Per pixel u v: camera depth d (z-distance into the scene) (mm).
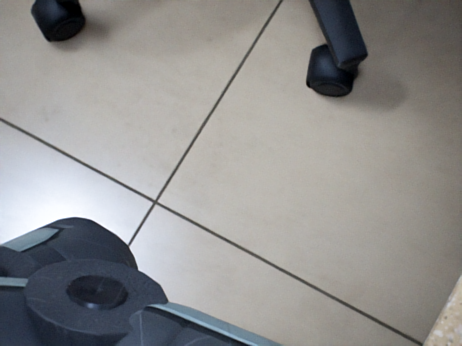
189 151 1319
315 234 1268
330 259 1257
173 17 1380
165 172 1314
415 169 1280
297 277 1256
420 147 1288
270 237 1273
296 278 1255
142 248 1286
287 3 1369
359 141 1299
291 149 1305
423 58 1324
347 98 1319
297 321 1238
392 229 1260
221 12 1375
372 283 1242
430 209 1263
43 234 161
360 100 1316
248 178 1300
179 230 1288
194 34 1369
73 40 1386
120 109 1347
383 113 1307
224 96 1337
